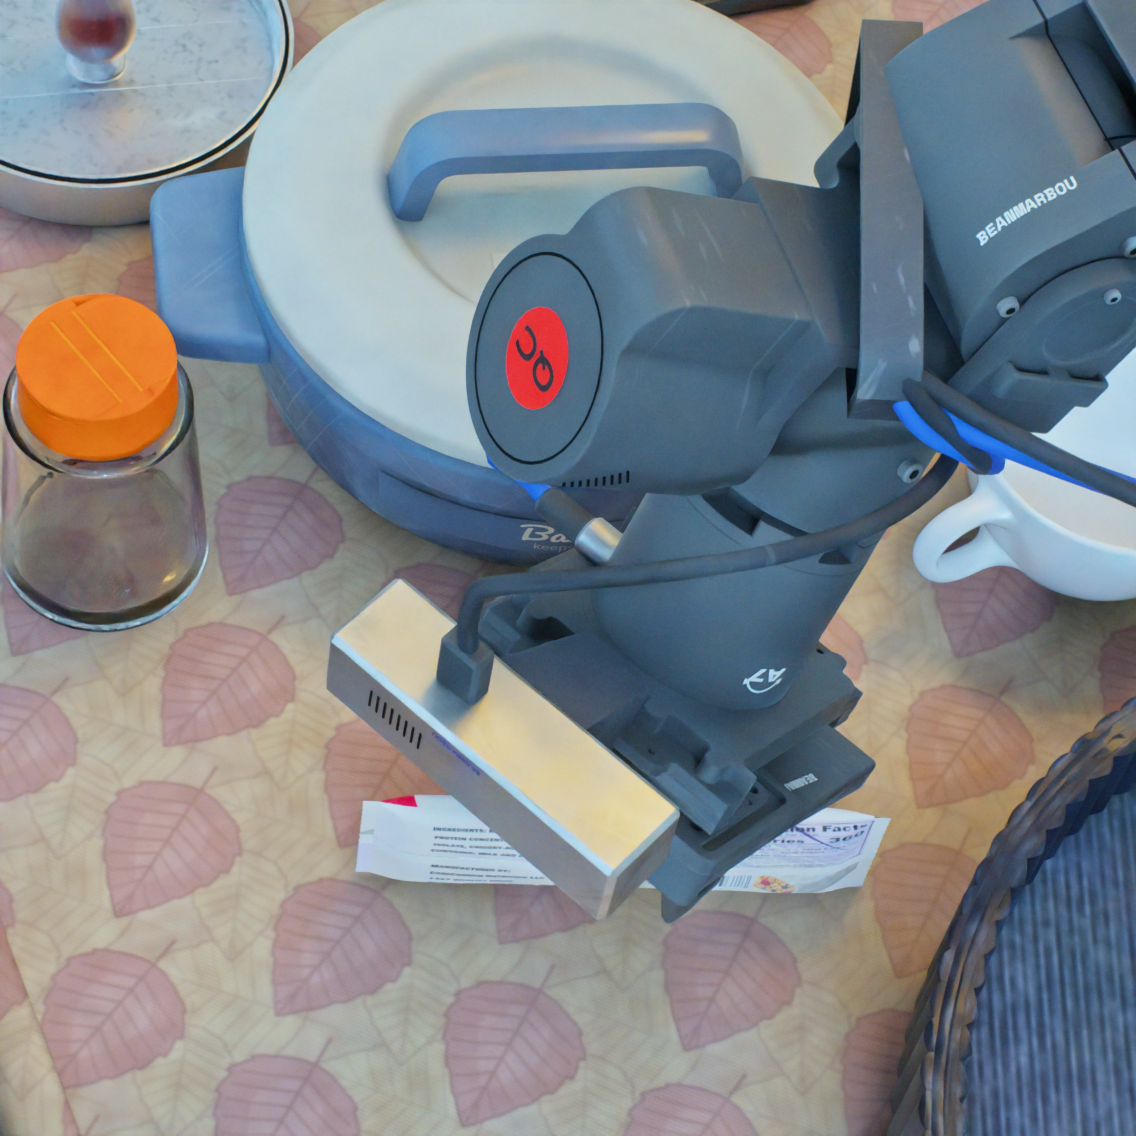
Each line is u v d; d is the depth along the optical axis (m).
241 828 0.886
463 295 0.893
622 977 0.873
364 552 0.942
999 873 0.823
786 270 0.688
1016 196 0.667
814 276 0.690
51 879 0.871
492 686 0.707
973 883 0.823
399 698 0.704
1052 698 0.941
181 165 0.988
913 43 0.692
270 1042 0.851
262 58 1.034
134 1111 0.836
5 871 0.871
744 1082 0.860
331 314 0.884
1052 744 0.932
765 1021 0.871
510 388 0.696
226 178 0.937
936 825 0.912
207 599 0.927
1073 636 0.954
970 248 0.672
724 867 0.751
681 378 0.679
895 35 0.700
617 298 0.667
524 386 0.692
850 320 0.688
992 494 0.913
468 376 0.710
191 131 1.013
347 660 0.710
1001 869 0.824
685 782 0.745
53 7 1.036
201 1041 0.849
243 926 0.869
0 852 0.874
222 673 0.913
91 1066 0.842
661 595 0.753
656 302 0.661
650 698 0.753
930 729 0.930
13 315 0.975
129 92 1.019
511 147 0.888
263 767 0.897
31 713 0.899
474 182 0.919
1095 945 0.855
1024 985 0.846
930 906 0.897
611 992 0.871
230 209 0.931
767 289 0.679
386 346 0.877
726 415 0.690
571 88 0.943
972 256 0.671
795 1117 0.856
